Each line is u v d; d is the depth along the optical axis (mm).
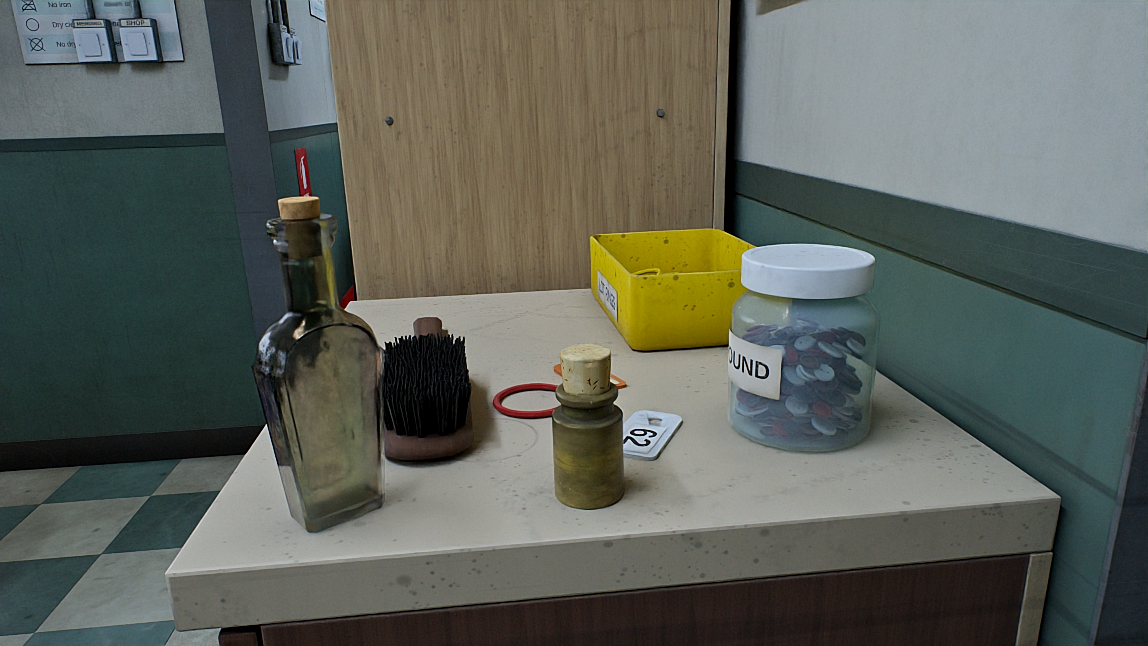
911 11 470
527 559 336
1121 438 328
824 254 419
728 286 570
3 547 2001
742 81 784
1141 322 312
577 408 350
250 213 2287
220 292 2346
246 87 2188
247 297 2360
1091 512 348
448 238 785
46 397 2377
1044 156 364
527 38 739
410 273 791
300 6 2724
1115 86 321
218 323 2372
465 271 797
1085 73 337
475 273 799
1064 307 354
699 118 779
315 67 2911
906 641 373
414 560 330
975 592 369
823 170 606
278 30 2299
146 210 2255
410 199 770
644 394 497
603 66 754
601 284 680
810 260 405
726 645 361
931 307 466
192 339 2377
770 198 718
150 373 2392
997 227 397
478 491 379
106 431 2429
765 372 404
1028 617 377
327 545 336
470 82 745
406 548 332
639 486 379
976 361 425
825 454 407
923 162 466
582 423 349
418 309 717
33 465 2431
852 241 564
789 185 670
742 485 377
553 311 698
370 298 794
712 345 583
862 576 359
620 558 341
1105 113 327
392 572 330
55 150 2180
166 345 2373
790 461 401
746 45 766
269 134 2236
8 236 2233
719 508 357
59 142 2175
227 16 2131
